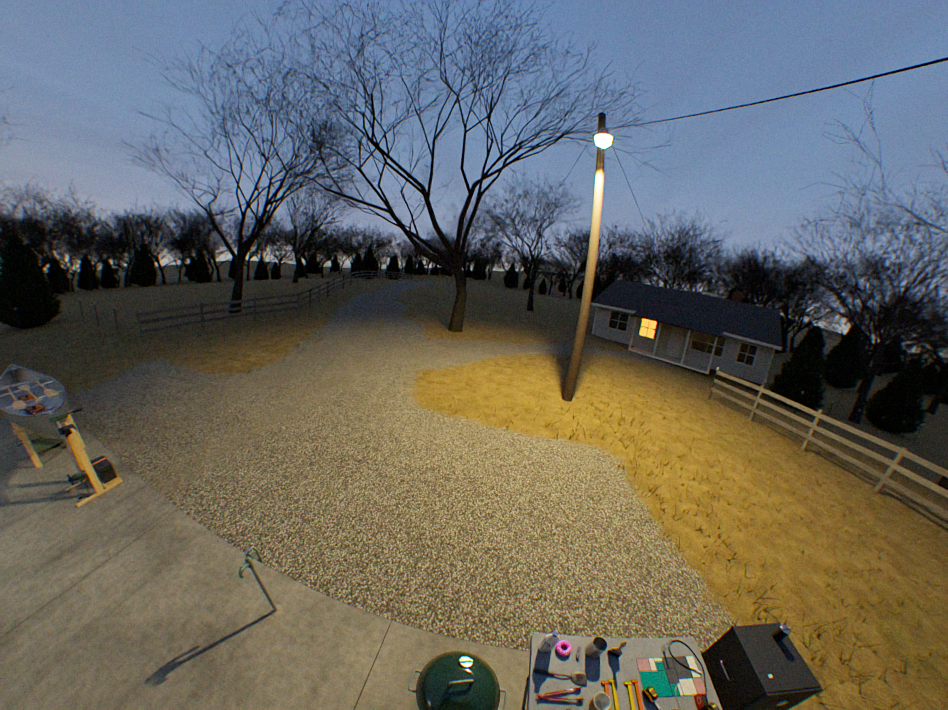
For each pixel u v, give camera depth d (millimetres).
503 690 1095
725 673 918
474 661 1189
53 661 749
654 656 1153
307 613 1846
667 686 966
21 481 1766
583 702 968
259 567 2141
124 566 1582
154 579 1611
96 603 1199
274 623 1674
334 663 1498
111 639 1045
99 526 1805
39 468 2044
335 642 1663
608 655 1214
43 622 891
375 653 1642
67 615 1017
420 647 1745
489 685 1055
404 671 1537
